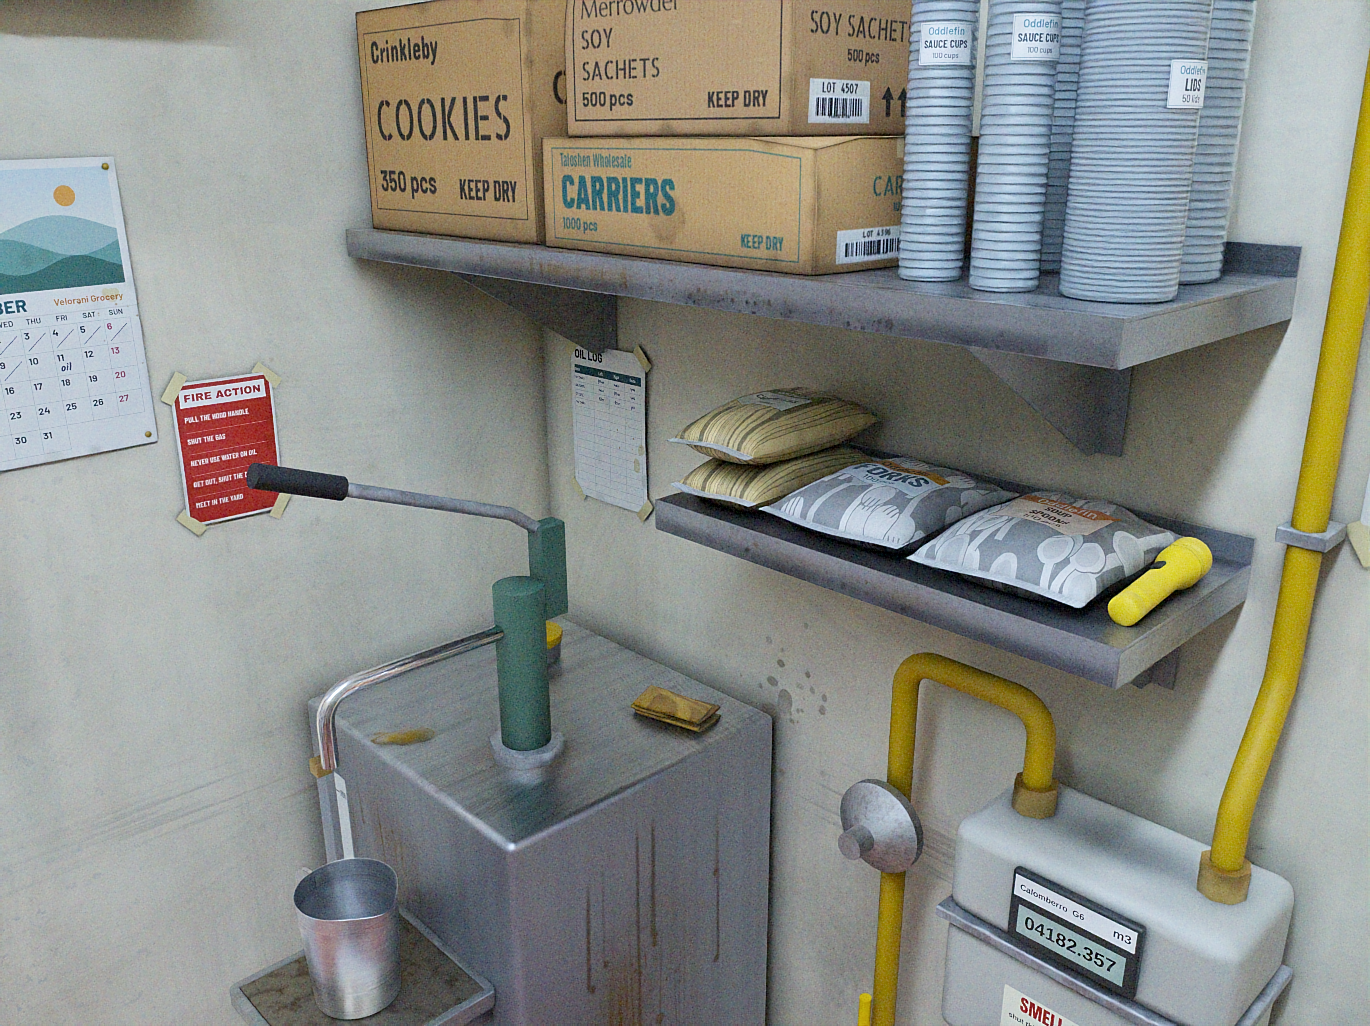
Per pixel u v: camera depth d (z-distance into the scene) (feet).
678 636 6.326
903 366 4.825
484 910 5.006
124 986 5.709
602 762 5.350
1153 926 3.793
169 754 5.603
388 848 5.613
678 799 5.397
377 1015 4.925
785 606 5.663
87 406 4.955
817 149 3.551
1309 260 3.593
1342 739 3.849
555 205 4.522
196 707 5.647
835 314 3.489
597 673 6.228
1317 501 3.562
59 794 5.269
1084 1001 4.065
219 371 5.347
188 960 5.929
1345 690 3.807
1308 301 3.622
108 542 5.169
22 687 5.048
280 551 5.773
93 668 5.250
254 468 4.183
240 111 5.139
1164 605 3.600
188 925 5.884
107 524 5.148
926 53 3.307
